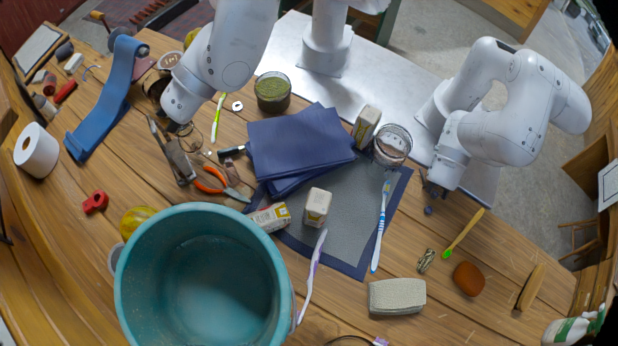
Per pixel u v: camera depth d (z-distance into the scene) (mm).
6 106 172
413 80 713
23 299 210
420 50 2025
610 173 896
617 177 798
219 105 637
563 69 2218
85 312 337
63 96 1131
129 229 434
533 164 1640
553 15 2943
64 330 246
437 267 509
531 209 1497
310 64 695
